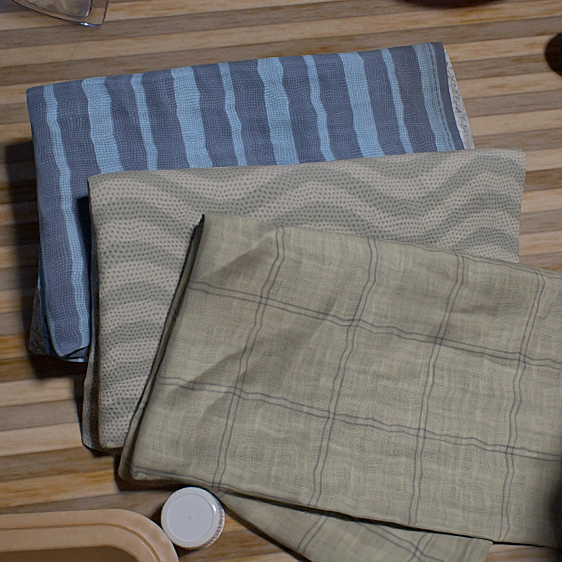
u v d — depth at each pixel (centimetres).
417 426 32.8
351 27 40.3
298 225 31.7
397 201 32.2
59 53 39.5
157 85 33.4
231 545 32.7
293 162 33.4
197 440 31.3
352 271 31.0
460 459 32.7
